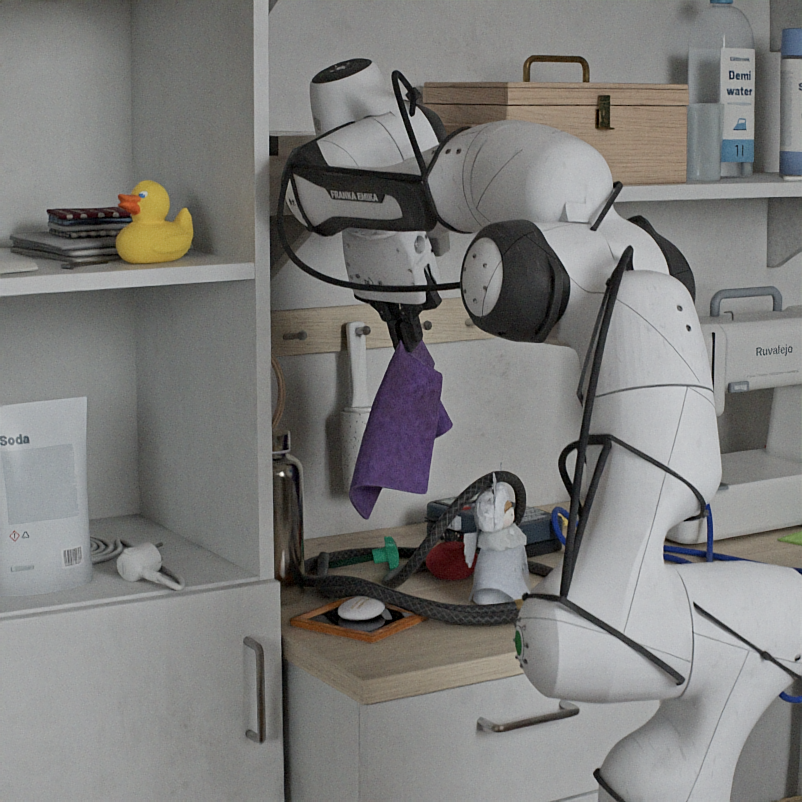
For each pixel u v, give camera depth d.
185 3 2.049
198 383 2.100
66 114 2.170
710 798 1.428
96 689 1.896
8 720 1.849
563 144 1.597
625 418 1.443
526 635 1.412
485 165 1.644
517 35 2.514
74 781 1.897
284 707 2.052
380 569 2.295
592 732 2.044
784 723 2.981
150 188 1.919
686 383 1.448
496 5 2.489
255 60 1.908
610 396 1.455
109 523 2.241
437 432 2.161
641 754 1.444
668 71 2.658
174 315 2.145
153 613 1.918
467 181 1.669
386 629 2.007
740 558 2.302
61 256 1.982
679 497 1.425
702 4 2.674
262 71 1.914
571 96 2.298
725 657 1.404
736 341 2.418
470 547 2.117
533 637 1.404
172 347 2.158
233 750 1.992
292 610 2.114
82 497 1.955
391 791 1.913
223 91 1.978
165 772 1.952
